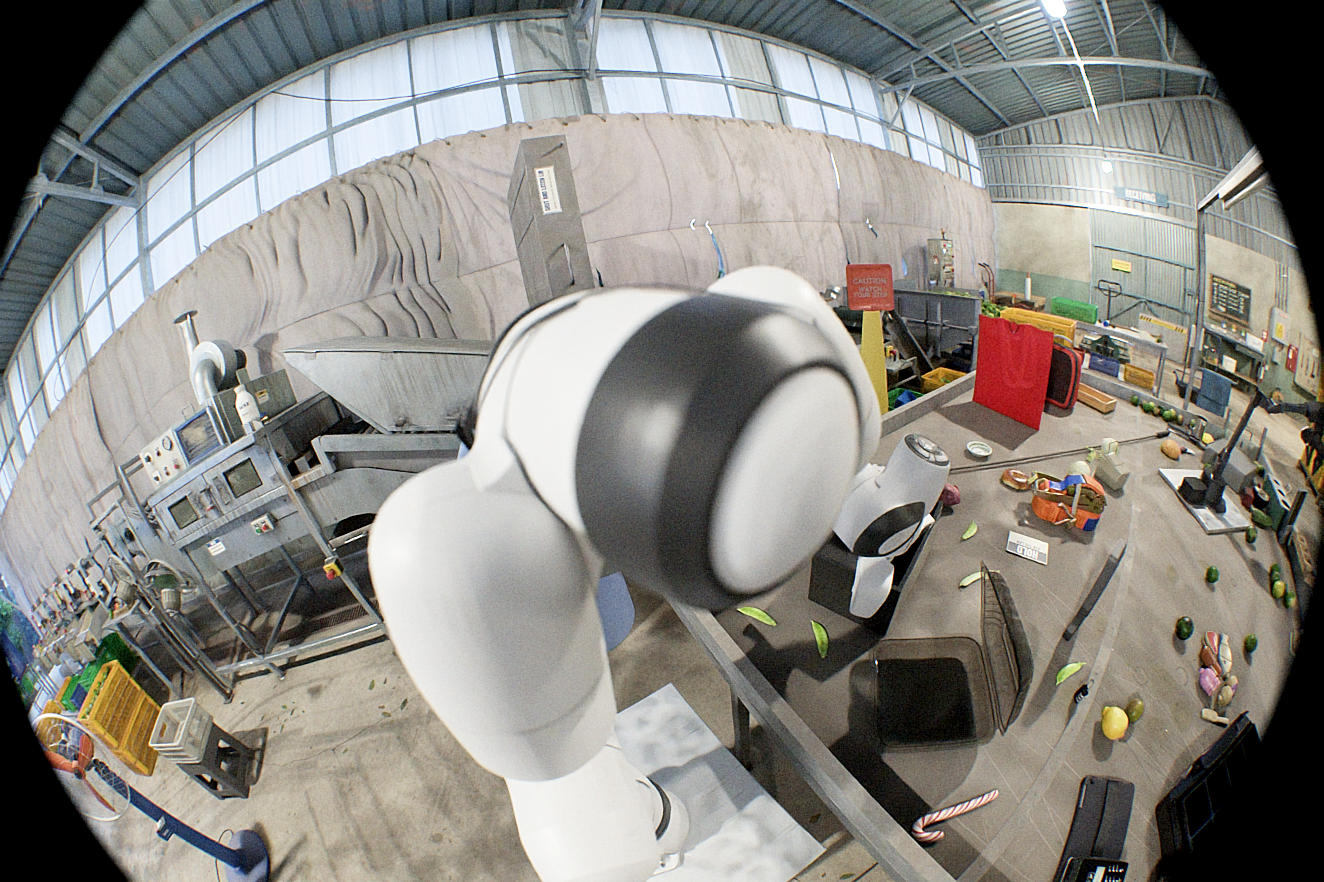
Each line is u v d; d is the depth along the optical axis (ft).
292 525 4.009
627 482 0.281
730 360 0.265
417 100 5.824
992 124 12.512
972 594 1.915
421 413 4.481
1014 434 3.339
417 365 4.262
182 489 2.792
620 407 0.289
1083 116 6.177
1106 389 3.405
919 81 8.506
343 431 6.046
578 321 0.415
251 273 5.179
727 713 3.692
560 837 0.555
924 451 1.265
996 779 0.861
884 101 10.788
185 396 5.042
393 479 4.577
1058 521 2.002
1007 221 15.992
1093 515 1.747
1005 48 4.193
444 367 4.426
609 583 4.609
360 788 2.742
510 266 8.381
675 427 0.259
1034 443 3.063
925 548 2.047
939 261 13.038
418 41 4.986
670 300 0.380
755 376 0.264
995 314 8.822
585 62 6.924
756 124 9.441
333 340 4.785
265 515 3.680
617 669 4.546
